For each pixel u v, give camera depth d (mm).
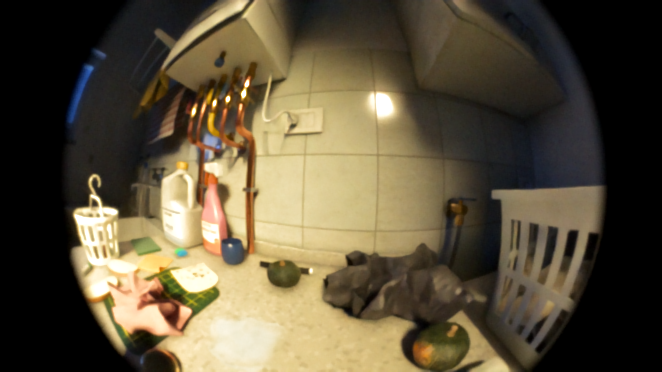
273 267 271
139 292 59
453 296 119
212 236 339
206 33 206
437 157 382
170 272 180
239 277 270
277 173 442
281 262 283
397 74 410
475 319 137
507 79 193
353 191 409
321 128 422
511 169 329
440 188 375
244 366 71
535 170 292
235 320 145
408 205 387
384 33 432
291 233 426
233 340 105
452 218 357
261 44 287
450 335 81
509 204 138
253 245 409
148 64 492
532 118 269
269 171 446
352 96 425
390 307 175
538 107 185
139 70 415
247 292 226
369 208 401
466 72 256
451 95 381
